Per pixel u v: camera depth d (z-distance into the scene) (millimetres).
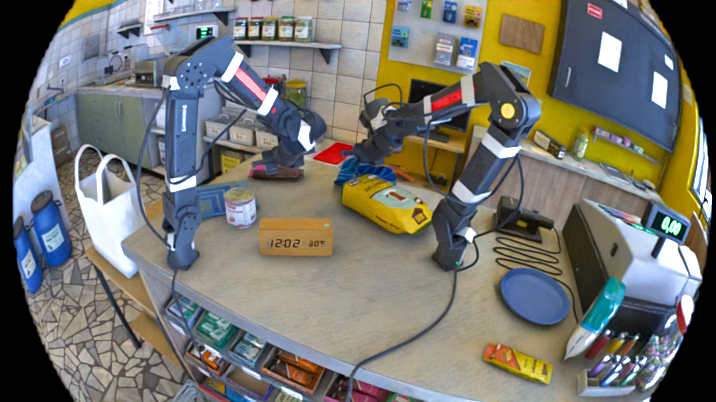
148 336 1103
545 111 1791
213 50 436
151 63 2019
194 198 543
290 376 650
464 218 600
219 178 907
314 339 486
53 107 2340
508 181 1819
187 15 2171
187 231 537
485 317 556
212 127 2211
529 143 1827
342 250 693
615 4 1104
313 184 935
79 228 1819
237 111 2335
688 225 353
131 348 1175
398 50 1951
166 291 752
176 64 414
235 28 2081
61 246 1437
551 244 789
